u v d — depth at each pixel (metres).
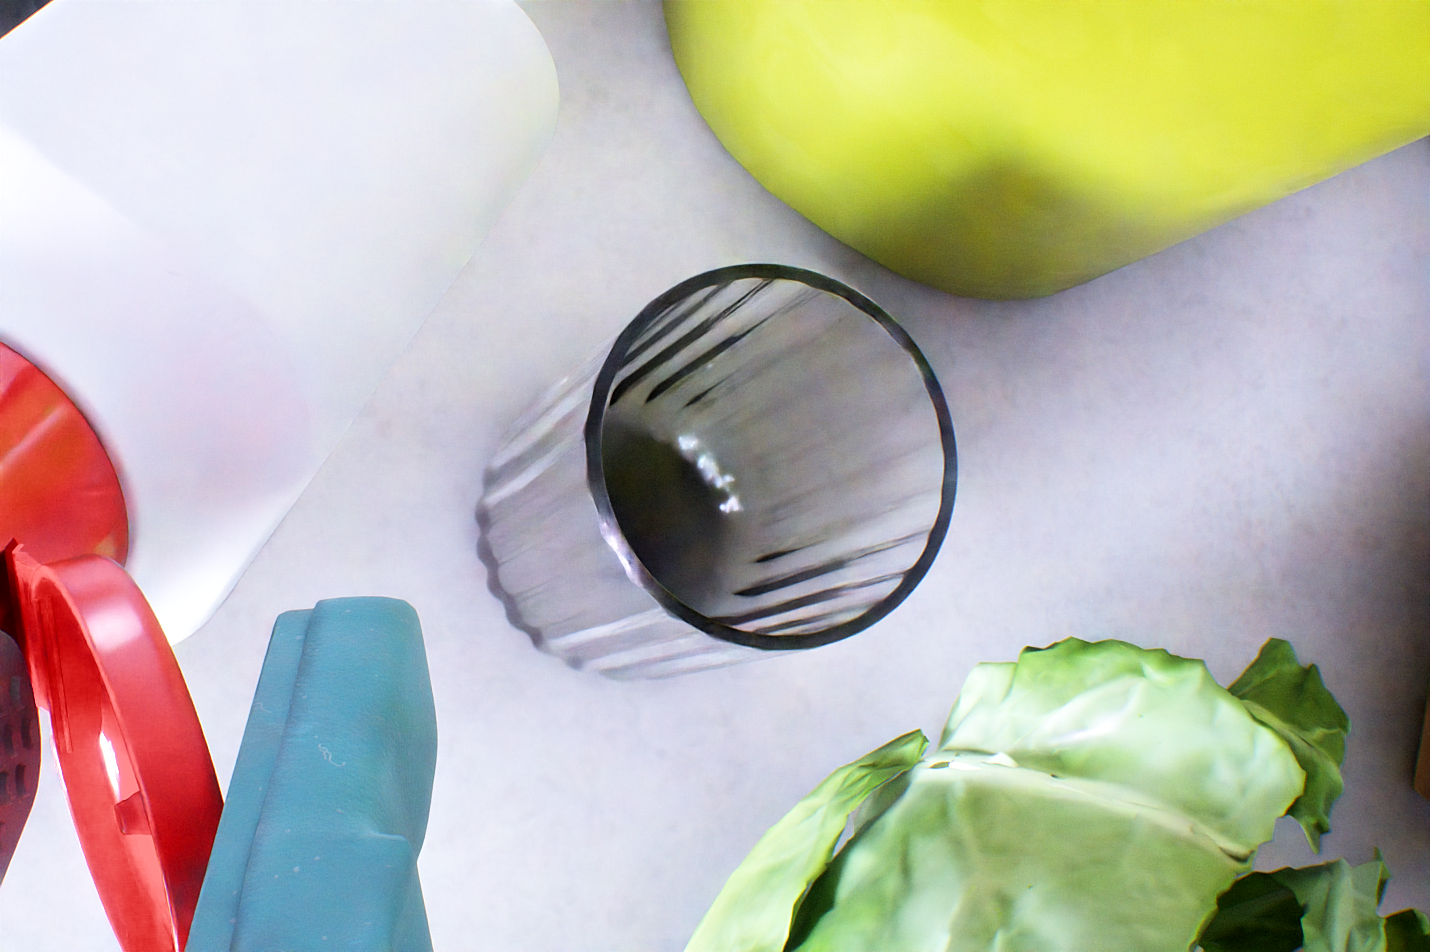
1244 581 0.478
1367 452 0.494
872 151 0.419
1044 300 0.479
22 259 0.199
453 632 0.431
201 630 0.419
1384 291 0.504
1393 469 0.495
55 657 0.179
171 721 0.153
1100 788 0.368
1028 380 0.474
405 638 0.167
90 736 0.186
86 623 0.156
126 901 0.182
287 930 0.132
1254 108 0.334
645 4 0.469
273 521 0.216
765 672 0.446
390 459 0.435
